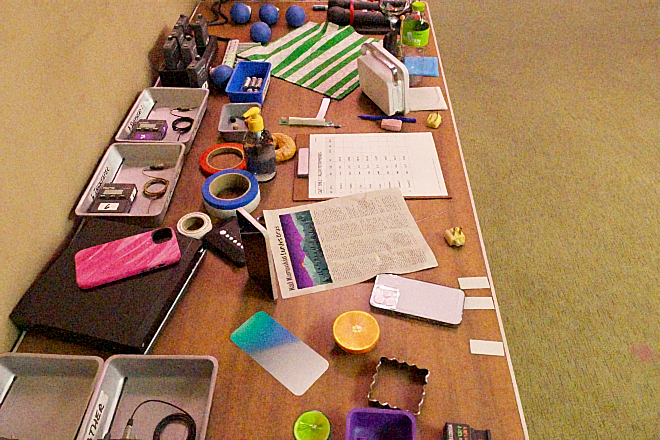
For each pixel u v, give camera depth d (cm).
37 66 86.1
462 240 93.2
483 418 71.5
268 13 156.0
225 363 78.0
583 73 282.5
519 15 335.8
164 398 73.9
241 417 72.0
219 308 85.2
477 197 212.8
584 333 166.4
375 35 154.7
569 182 218.7
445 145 115.8
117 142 116.4
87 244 90.0
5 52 78.1
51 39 90.0
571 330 167.3
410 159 111.6
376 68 120.3
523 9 342.2
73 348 80.2
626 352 161.4
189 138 111.3
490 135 243.1
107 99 111.2
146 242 88.5
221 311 84.7
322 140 116.9
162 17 142.5
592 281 181.3
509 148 235.9
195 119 116.4
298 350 79.4
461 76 281.9
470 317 83.3
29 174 84.5
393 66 114.2
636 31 317.4
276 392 74.6
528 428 144.9
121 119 118.2
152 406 73.0
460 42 310.1
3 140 78.0
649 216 203.7
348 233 96.8
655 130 244.3
